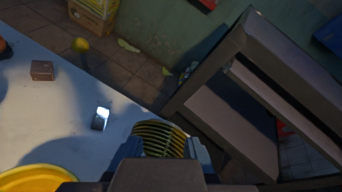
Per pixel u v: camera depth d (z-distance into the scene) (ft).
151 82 5.237
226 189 0.229
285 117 1.443
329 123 1.421
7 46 0.913
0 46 0.865
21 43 1.010
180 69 6.085
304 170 4.797
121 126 1.017
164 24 5.075
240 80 1.444
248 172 5.033
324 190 5.153
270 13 4.004
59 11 5.054
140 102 4.548
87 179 0.774
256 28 1.698
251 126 2.761
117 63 4.986
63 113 0.893
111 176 0.264
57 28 4.622
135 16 5.195
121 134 0.987
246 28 1.445
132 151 0.340
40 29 4.317
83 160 0.811
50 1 5.116
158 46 5.698
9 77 0.865
